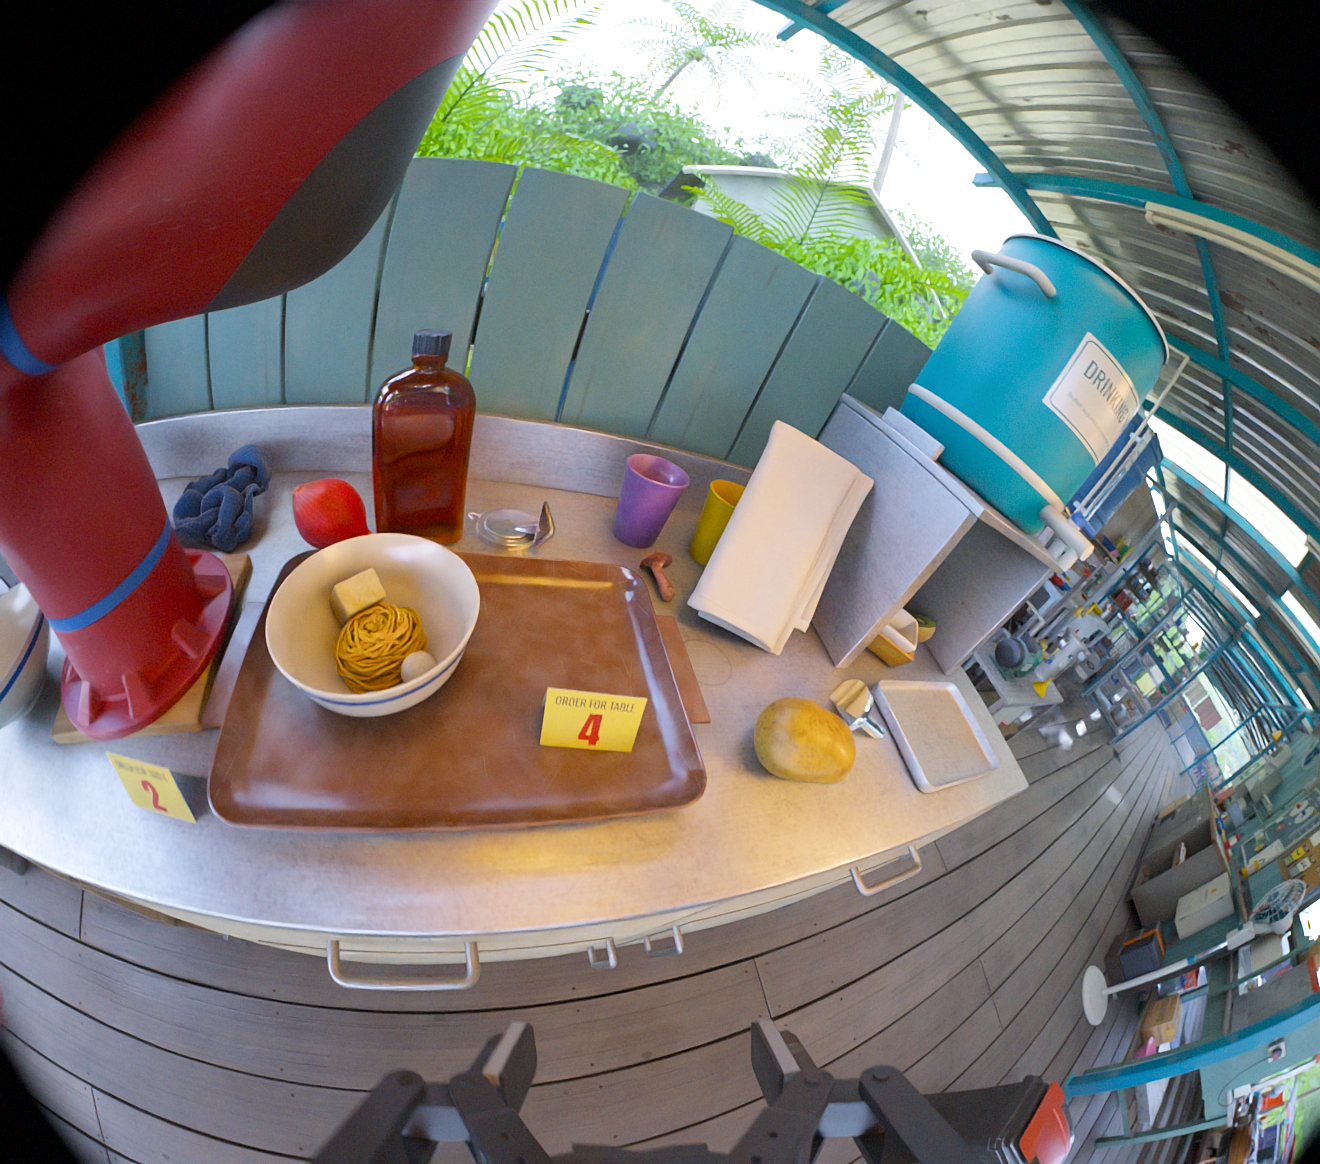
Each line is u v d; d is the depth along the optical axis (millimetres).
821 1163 646
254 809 179
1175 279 502
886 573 439
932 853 1518
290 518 330
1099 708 3803
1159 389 1340
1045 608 2155
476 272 321
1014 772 543
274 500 333
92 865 79
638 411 530
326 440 363
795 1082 81
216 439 279
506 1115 60
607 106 4463
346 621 262
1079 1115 748
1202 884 1297
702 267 382
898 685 531
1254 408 606
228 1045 346
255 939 262
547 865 256
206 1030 331
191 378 229
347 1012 574
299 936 211
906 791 425
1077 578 3175
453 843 239
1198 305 496
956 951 1245
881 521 443
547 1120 596
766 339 476
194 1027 312
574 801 287
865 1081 76
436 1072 579
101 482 76
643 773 323
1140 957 1229
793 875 317
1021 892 1555
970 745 526
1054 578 2122
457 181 221
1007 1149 402
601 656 380
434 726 278
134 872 104
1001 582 530
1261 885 787
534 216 287
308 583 241
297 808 198
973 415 342
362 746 245
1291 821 841
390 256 264
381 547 283
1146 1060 655
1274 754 1658
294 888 172
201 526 244
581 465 514
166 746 162
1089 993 1215
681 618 459
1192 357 741
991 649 1796
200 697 187
